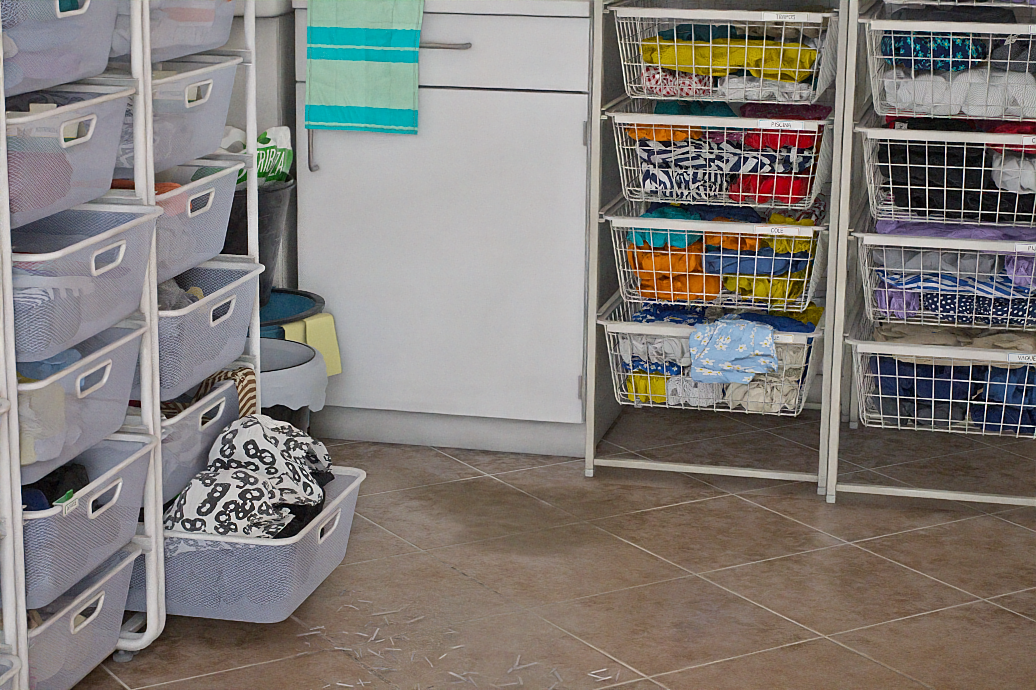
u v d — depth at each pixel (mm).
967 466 4033
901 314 3746
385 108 3901
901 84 3605
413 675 2985
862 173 4172
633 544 3558
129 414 2991
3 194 2468
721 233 3790
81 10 2646
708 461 4045
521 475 3940
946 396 3733
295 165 4063
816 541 3585
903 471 3996
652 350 3866
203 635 3126
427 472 3951
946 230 3761
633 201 4072
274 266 3826
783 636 3151
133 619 3107
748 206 4059
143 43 2844
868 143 3725
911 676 3004
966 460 4073
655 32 4144
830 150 4004
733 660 3055
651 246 3916
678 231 3846
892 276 3745
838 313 3720
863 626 3195
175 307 3196
